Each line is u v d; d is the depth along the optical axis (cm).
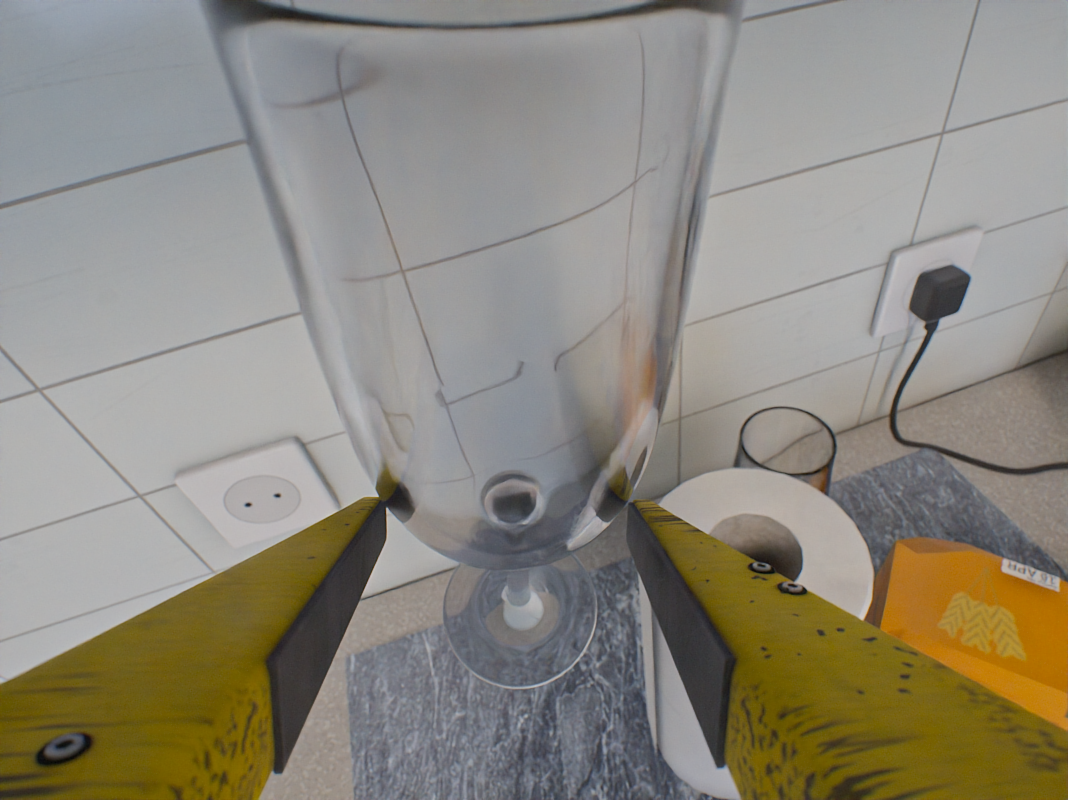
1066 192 48.7
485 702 46.1
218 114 27.9
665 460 55.1
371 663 49.7
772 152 38.1
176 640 6.9
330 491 44.7
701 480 31.3
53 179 27.5
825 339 51.1
